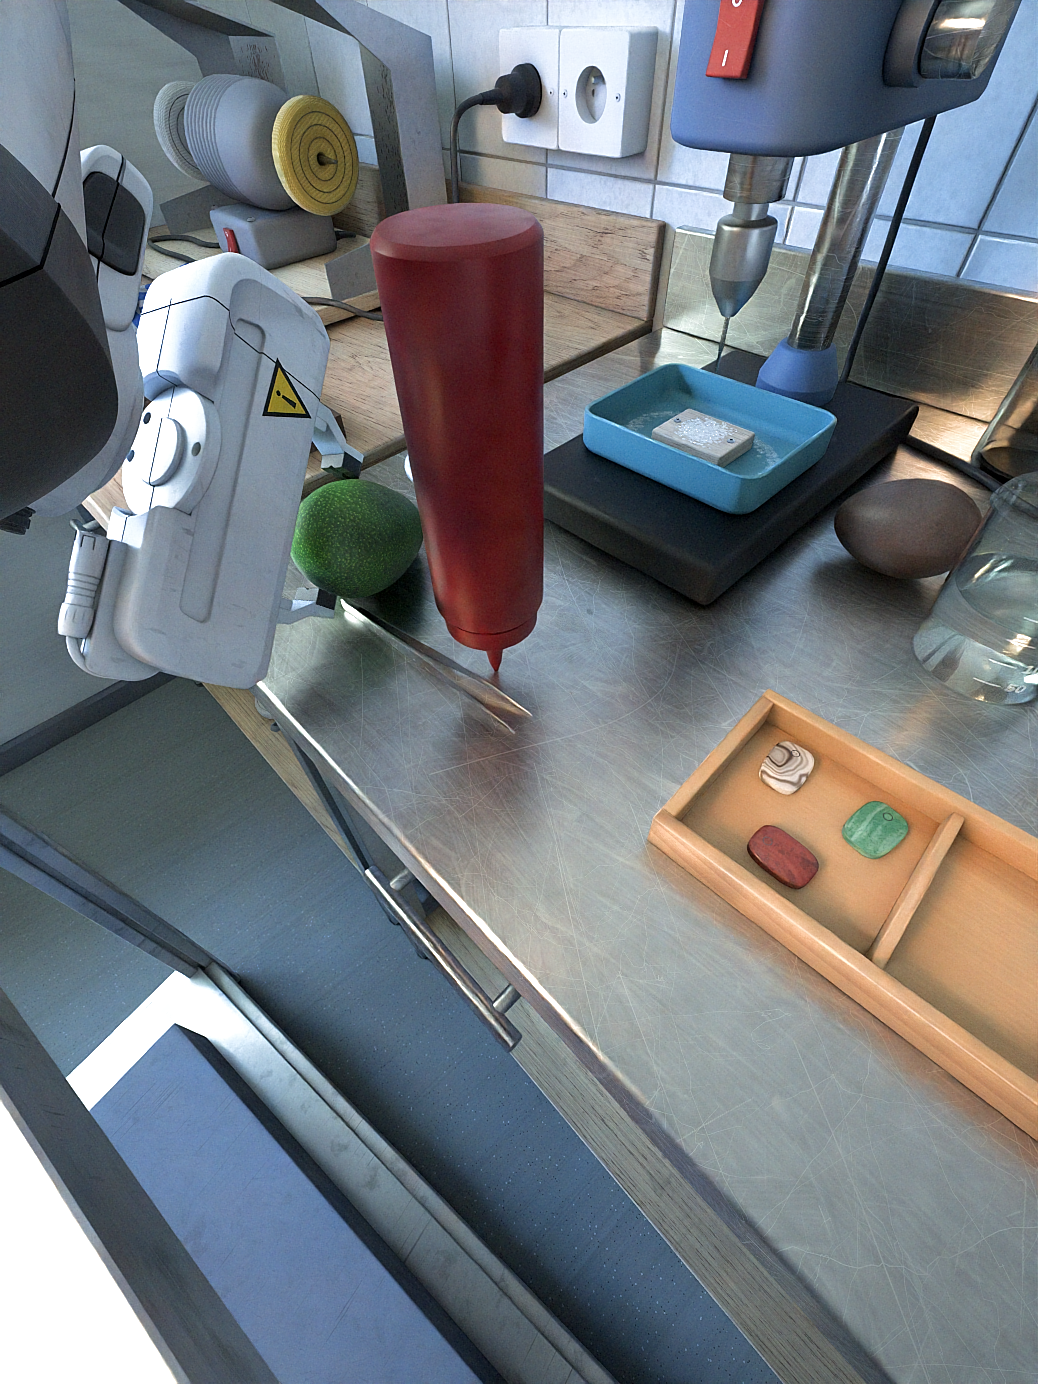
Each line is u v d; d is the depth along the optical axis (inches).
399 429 21.23
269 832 50.38
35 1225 6.84
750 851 10.28
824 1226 7.49
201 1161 28.50
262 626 12.07
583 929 9.91
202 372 10.12
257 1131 29.16
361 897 46.49
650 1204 29.31
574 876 10.49
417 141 26.20
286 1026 40.92
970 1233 7.41
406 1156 36.16
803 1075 8.50
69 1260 6.64
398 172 29.58
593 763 11.98
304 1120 32.63
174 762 55.35
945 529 13.34
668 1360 30.52
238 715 50.05
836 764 11.46
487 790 11.67
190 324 10.12
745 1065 8.61
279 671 13.92
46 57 4.55
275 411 11.70
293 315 11.72
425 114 25.86
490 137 28.03
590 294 28.02
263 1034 35.77
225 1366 6.84
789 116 10.32
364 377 24.14
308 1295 25.46
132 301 8.66
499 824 11.19
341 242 33.73
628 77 21.21
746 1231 7.80
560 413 21.55
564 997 9.26
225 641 11.41
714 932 9.80
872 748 10.94
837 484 16.39
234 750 55.96
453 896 10.38
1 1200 6.99
